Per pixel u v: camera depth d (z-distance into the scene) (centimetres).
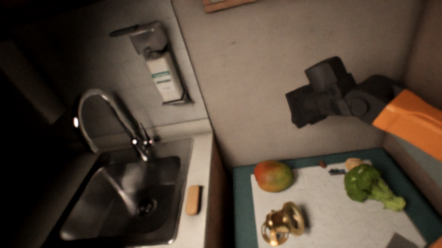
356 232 69.3
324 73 43.6
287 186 81.5
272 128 94.8
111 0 65.1
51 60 77.1
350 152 93.9
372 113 38.1
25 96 74.0
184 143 92.0
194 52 75.0
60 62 77.5
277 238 73.3
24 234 73.8
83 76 80.7
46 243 68.6
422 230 65.8
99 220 87.1
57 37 72.1
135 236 63.6
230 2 63.6
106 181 94.3
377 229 68.6
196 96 84.8
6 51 70.3
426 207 70.4
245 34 71.0
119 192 99.0
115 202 95.1
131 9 66.5
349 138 97.3
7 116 79.5
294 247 70.0
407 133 35.8
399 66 76.4
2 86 71.8
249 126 94.4
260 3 65.4
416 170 79.2
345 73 43.1
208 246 62.8
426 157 71.8
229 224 99.5
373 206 74.3
